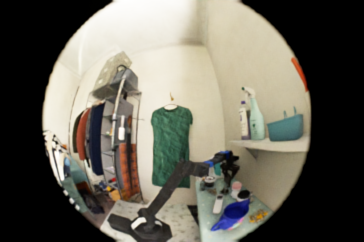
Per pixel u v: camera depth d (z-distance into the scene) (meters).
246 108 0.492
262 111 0.321
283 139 0.095
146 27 0.824
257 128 0.271
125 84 0.902
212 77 1.090
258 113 0.274
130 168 0.678
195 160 0.921
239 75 0.510
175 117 0.956
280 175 0.102
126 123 0.854
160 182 0.821
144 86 1.203
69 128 1.045
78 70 1.042
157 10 0.474
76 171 0.442
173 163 0.854
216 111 0.996
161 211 0.293
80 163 0.736
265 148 0.157
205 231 0.095
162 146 0.931
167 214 0.271
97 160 0.555
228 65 0.647
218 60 0.861
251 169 0.358
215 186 0.461
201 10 0.450
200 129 0.982
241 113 0.421
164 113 0.977
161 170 0.863
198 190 0.445
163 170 0.869
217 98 1.024
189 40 1.202
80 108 0.963
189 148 0.958
